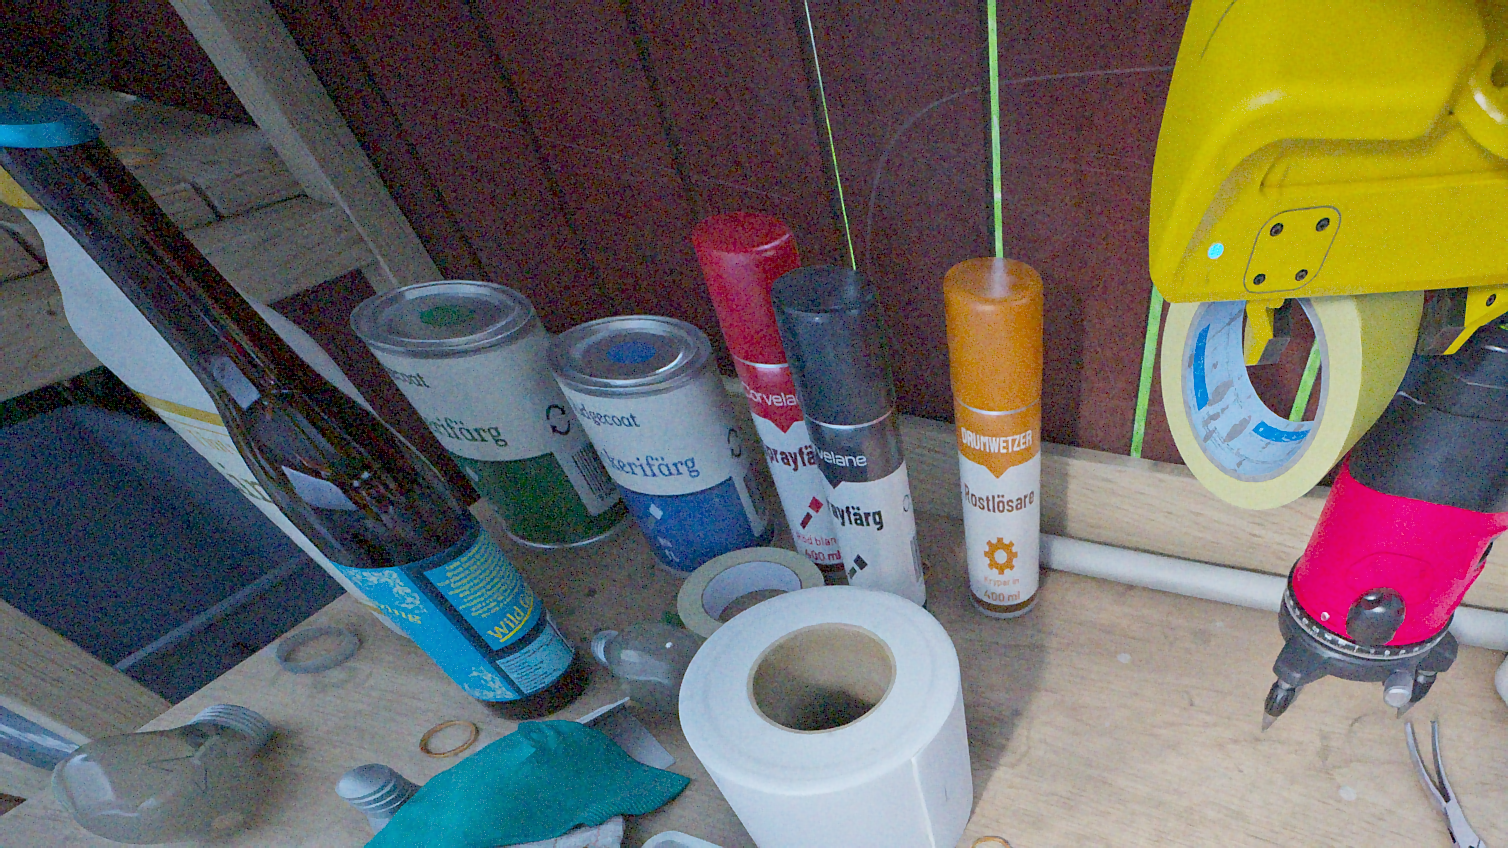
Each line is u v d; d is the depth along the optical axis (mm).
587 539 562
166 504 770
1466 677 500
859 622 362
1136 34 375
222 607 568
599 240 541
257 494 408
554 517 541
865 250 486
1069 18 378
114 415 708
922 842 370
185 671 560
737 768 305
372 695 467
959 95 413
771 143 459
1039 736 462
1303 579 406
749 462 529
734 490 514
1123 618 534
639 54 450
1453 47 165
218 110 567
